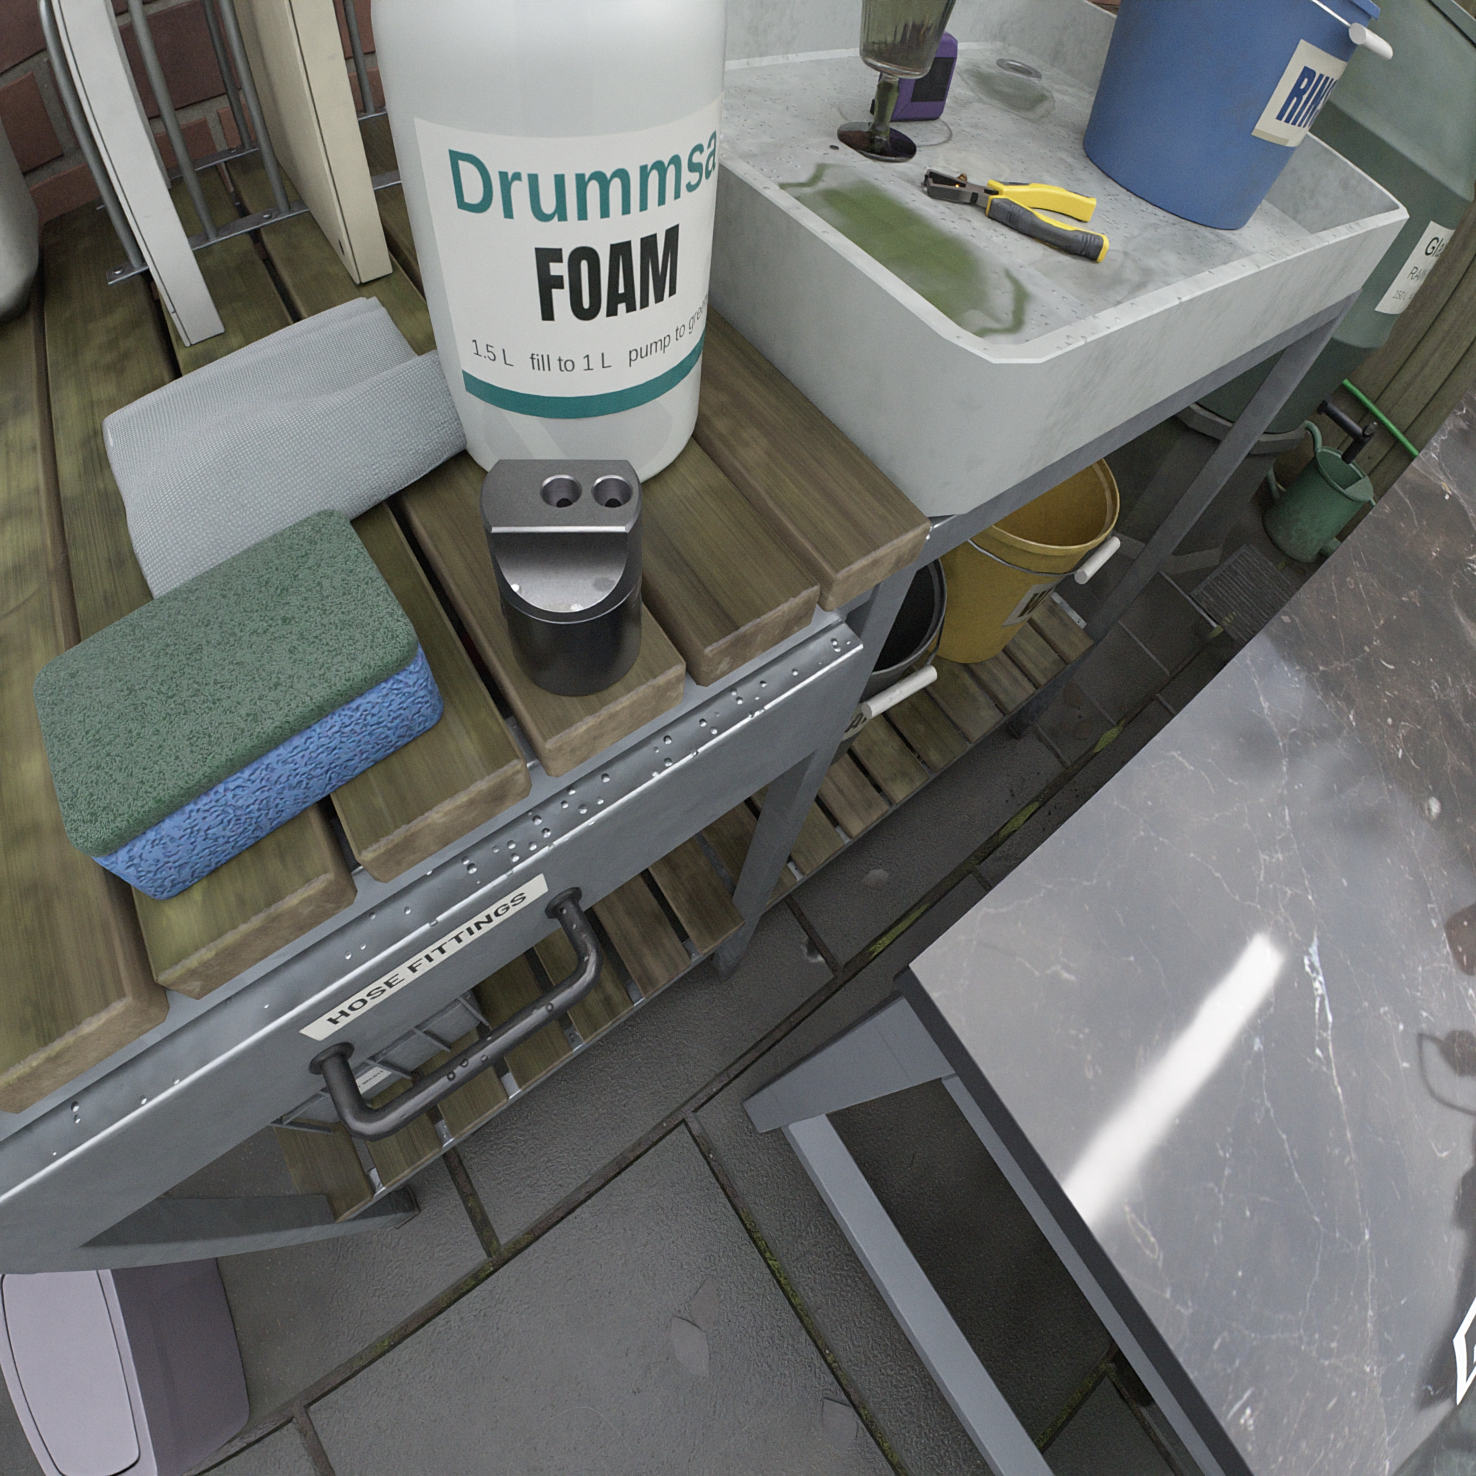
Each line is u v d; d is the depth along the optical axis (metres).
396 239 0.378
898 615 0.797
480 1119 0.661
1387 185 0.821
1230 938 0.324
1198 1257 0.256
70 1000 0.179
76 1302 0.552
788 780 0.521
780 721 0.333
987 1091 0.290
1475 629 0.461
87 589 0.245
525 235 0.196
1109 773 1.236
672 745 0.300
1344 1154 0.276
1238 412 1.218
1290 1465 0.213
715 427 0.315
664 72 0.174
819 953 1.040
